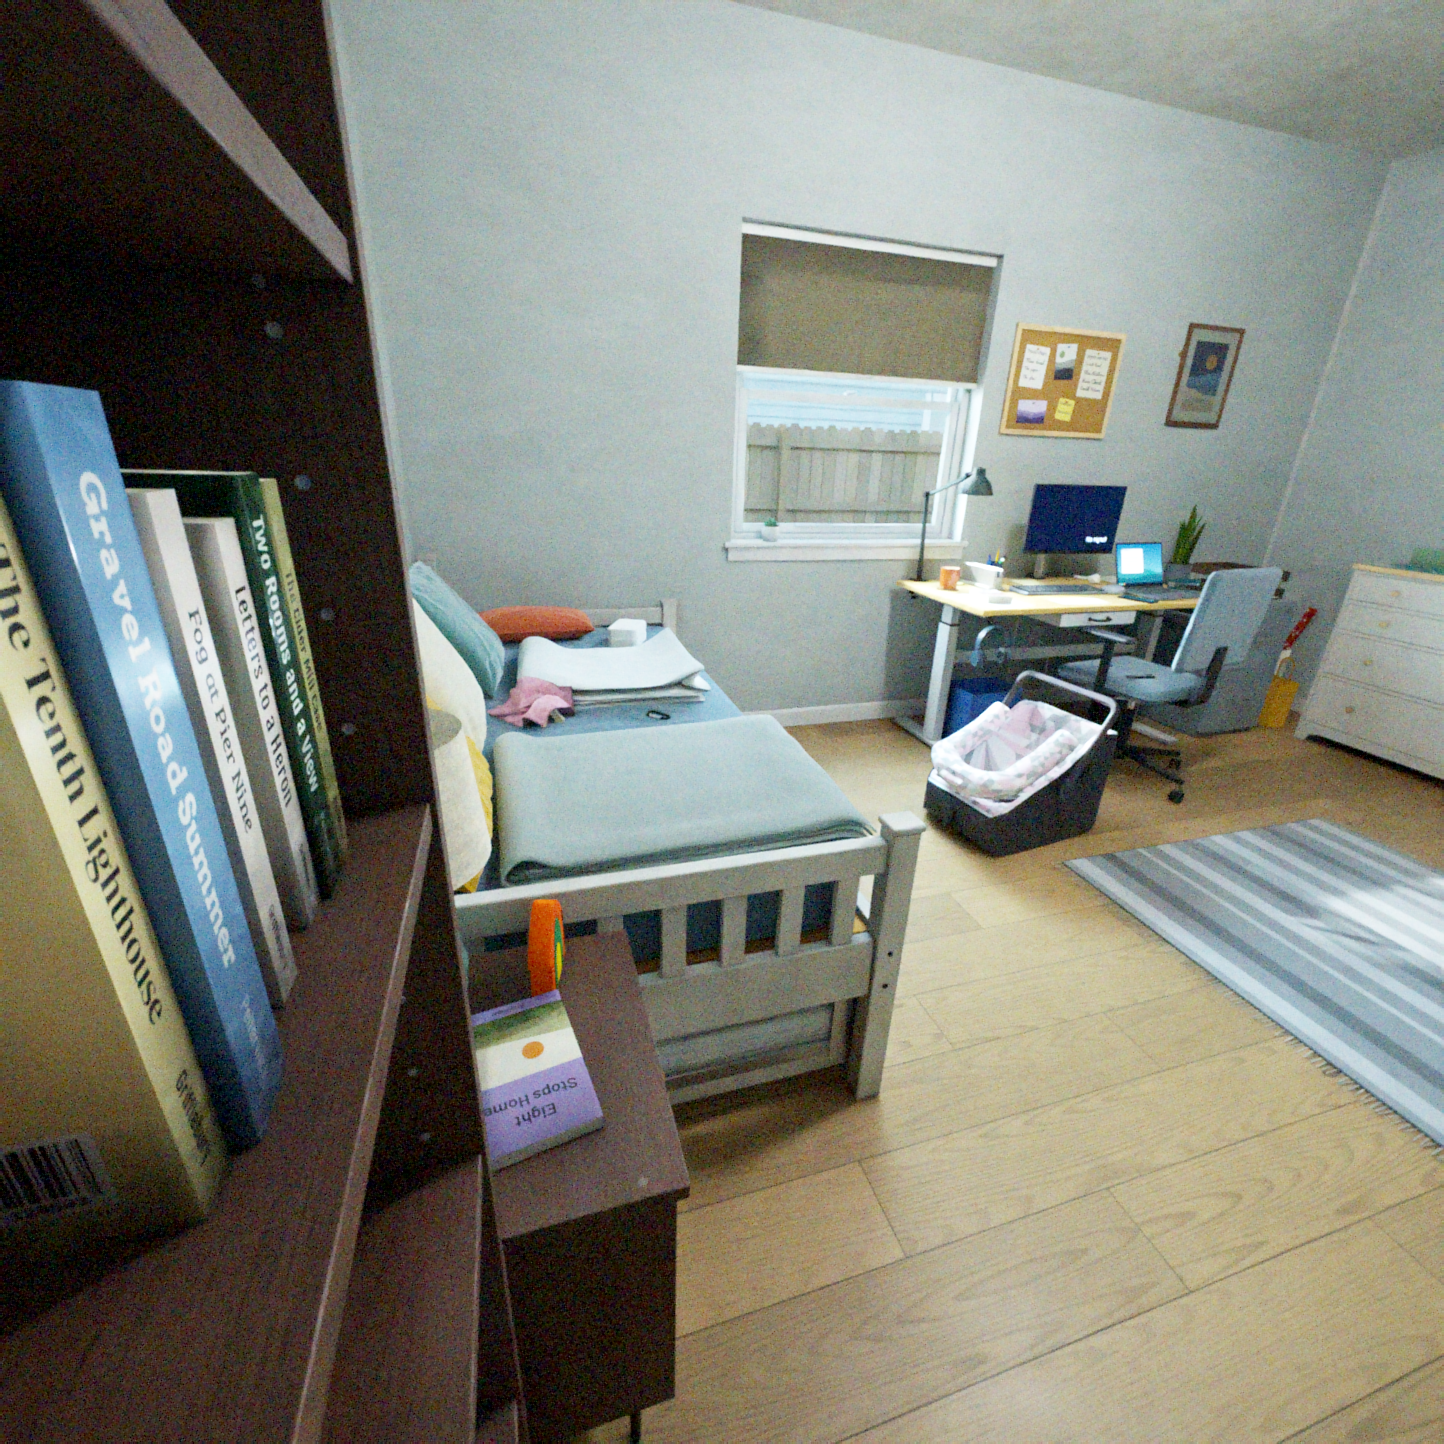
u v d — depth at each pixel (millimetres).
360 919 299
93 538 146
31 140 162
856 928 1367
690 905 1216
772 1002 1283
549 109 2295
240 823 227
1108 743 2399
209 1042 187
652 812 1363
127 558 158
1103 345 3204
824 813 1337
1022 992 1767
